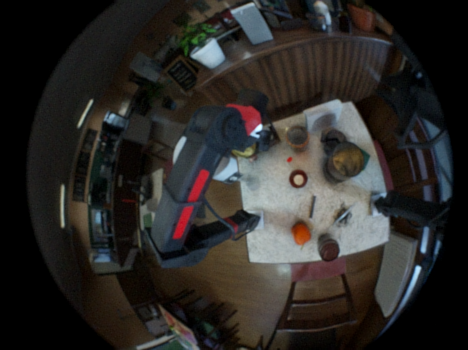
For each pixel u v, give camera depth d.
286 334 0.692
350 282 0.638
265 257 0.502
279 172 0.549
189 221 0.184
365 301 0.401
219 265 1.418
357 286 0.569
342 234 0.364
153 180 1.154
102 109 3.000
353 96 0.535
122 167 2.542
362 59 0.248
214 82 0.518
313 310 0.713
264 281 1.103
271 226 0.521
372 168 0.337
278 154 0.564
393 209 0.185
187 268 1.695
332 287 0.726
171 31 2.166
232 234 0.328
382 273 0.375
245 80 0.525
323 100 0.636
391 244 0.397
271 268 1.109
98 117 2.877
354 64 0.305
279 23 1.397
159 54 2.982
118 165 2.434
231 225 0.316
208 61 0.449
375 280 0.459
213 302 1.309
